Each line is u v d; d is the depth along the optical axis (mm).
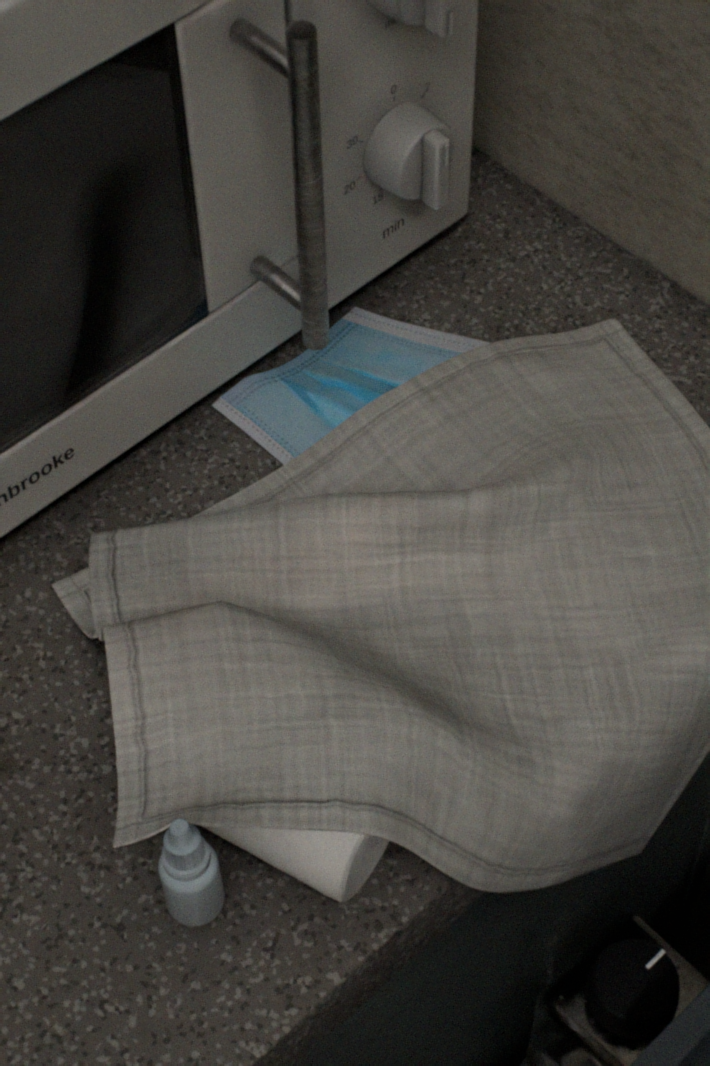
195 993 649
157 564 746
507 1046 1089
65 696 728
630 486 781
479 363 818
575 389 812
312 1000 647
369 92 757
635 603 750
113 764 708
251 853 665
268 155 733
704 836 1137
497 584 757
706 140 794
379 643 735
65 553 772
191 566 746
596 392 814
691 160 809
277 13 684
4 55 597
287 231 774
